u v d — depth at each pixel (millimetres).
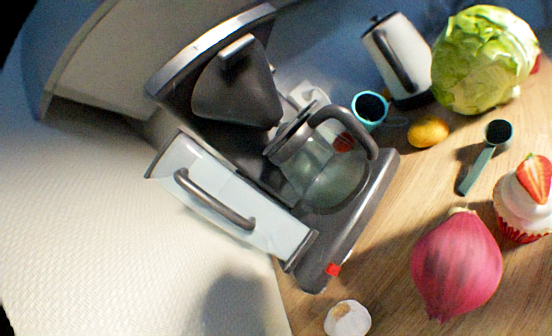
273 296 239
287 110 294
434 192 166
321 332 150
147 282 95
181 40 206
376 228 205
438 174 175
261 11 110
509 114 110
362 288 160
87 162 95
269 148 188
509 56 59
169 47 193
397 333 99
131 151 222
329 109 154
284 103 289
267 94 167
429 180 182
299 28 413
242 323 145
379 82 577
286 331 176
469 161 144
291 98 447
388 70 278
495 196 79
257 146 277
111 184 128
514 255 62
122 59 111
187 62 92
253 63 137
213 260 213
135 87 187
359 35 506
